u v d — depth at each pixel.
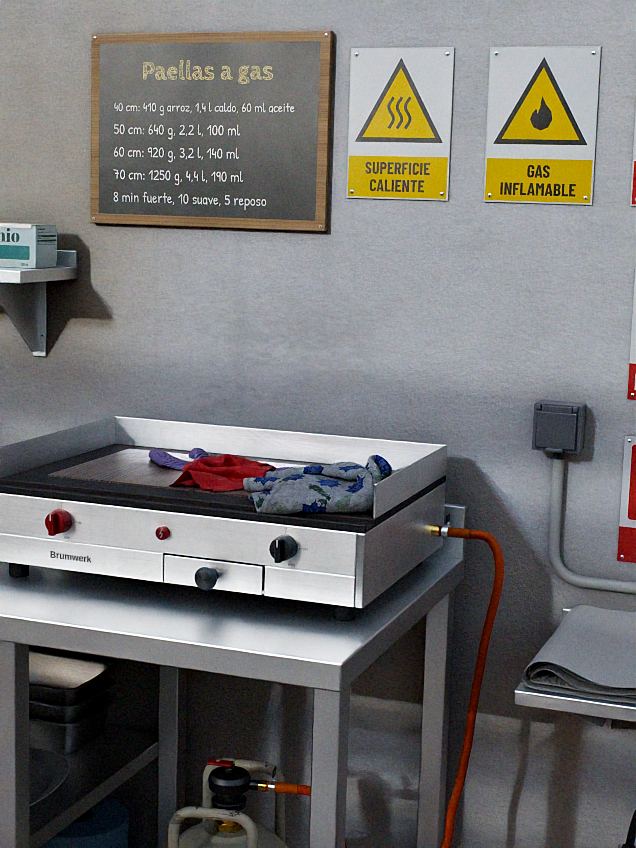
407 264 2.445
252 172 2.503
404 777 2.573
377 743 2.583
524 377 2.401
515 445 2.422
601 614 2.337
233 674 1.931
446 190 2.400
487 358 2.419
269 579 2.065
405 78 2.399
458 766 2.535
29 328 2.668
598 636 2.269
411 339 2.460
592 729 2.441
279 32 2.452
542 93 2.324
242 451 2.517
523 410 2.409
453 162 2.394
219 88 2.503
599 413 2.366
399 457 2.418
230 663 1.930
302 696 2.622
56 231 2.617
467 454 2.453
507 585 2.459
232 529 2.075
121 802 2.788
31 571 2.285
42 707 2.570
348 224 2.471
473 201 2.391
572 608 2.421
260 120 2.485
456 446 2.458
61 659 2.720
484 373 2.424
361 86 2.427
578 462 2.389
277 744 2.653
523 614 2.456
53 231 2.606
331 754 1.929
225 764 2.274
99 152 2.600
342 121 2.450
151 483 2.236
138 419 2.580
